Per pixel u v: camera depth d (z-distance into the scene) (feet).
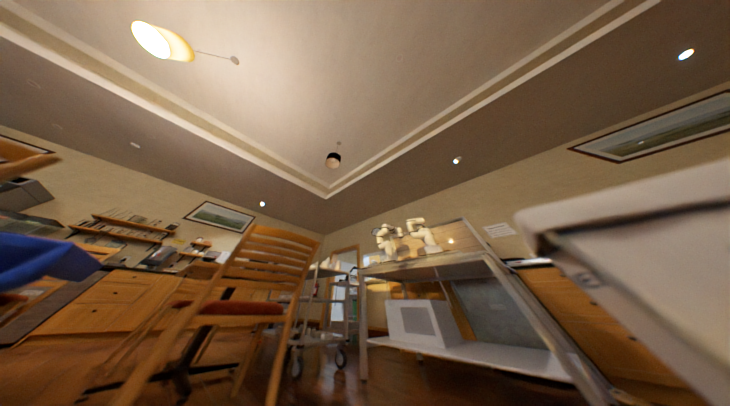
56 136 8.040
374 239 12.319
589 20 5.606
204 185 11.094
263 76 7.620
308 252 3.418
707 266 0.945
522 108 6.356
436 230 6.502
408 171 9.442
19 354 3.921
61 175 7.917
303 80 7.713
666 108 6.058
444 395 2.658
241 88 8.070
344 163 12.116
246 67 7.347
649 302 0.967
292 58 7.036
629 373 2.817
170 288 6.989
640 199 1.166
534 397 2.684
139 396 2.365
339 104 8.586
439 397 2.593
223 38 6.561
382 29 6.231
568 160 7.103
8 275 1.767
